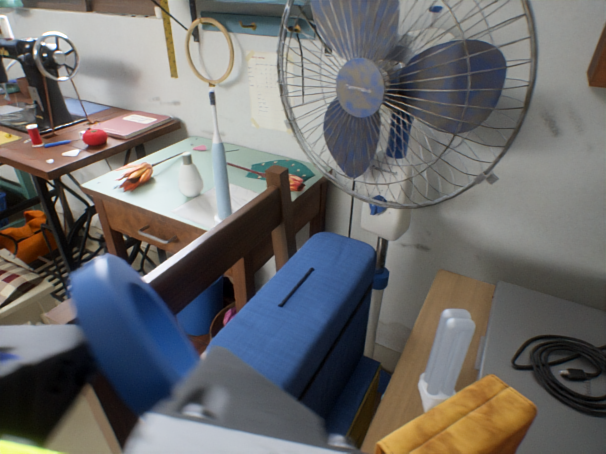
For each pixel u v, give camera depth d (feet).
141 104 4.597
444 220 3.404
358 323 1.857
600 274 2.985
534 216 3.027
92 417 4.110
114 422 1.460
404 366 1.696
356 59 1.904
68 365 0.326
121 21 4.167
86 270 0.397
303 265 1.731
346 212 3.871
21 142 3.743
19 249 5.847
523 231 3.119
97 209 3.442
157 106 4.483
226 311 4.211
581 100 2.557
